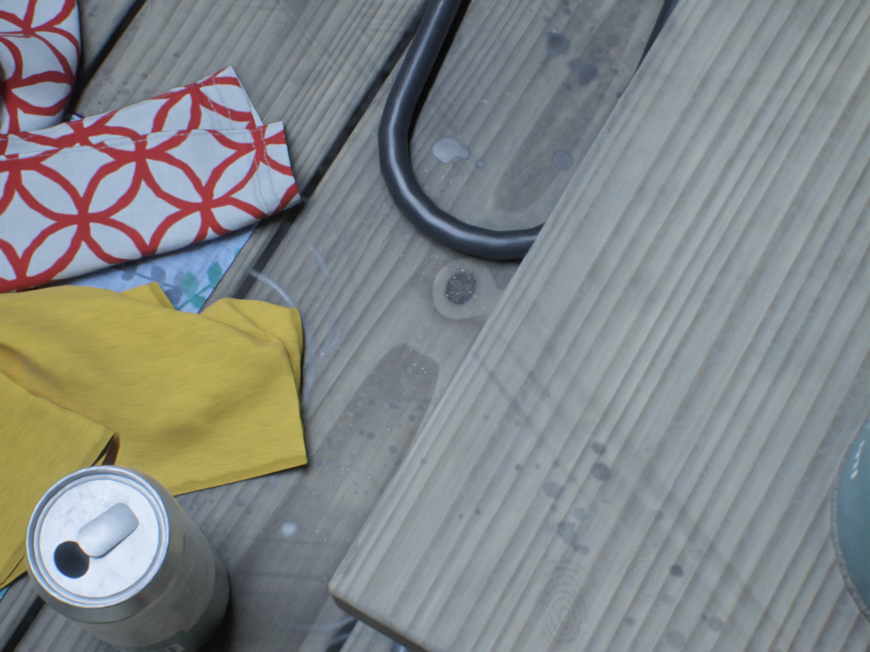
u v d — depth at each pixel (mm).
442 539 362
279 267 806
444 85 833
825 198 384
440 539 362
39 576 618
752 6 398
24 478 759
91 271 796
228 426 778
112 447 772
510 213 814
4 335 754
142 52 839
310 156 823
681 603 358
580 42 840
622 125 390
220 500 774
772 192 385
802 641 356
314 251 808
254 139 819
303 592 761
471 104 830
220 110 823
